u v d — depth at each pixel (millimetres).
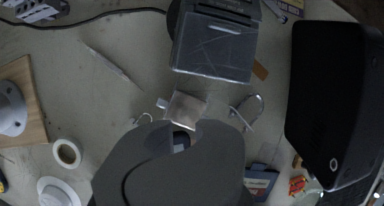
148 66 305
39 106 296
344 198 431
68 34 282
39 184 330
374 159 166
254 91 327
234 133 119
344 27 156
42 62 286
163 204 65
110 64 291
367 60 128
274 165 363
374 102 141
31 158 320
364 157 164
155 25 292
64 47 285
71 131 315
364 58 132
